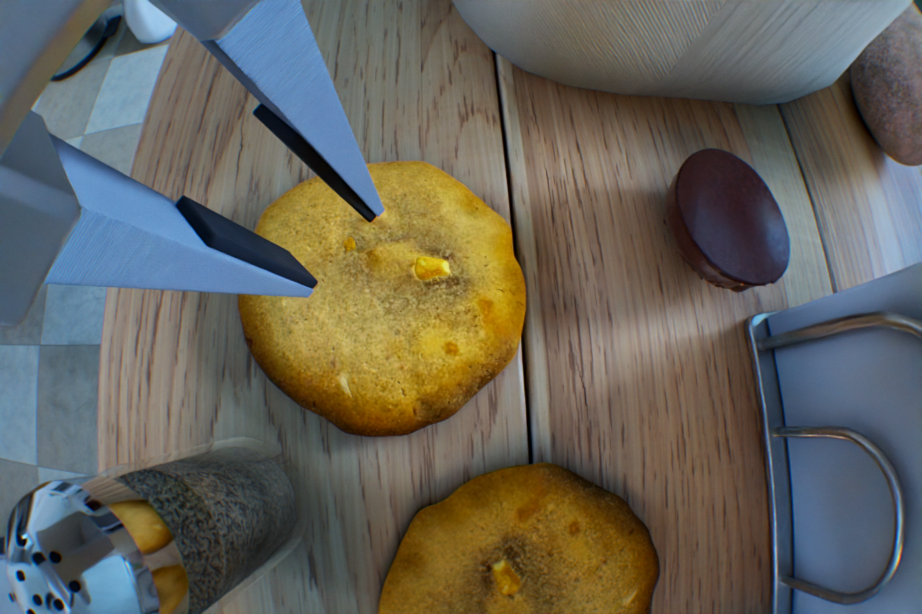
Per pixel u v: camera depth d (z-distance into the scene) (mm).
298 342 120
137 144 143
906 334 85
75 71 961
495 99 160
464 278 129
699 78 135
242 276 60
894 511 80
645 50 121
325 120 51
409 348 122
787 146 173
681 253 138
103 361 124
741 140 169
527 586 111
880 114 162
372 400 120
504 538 114
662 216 155
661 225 154
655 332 144
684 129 166
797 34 107
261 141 147
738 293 151
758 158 168
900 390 87
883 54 145
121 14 1033
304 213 128
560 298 144
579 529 116
